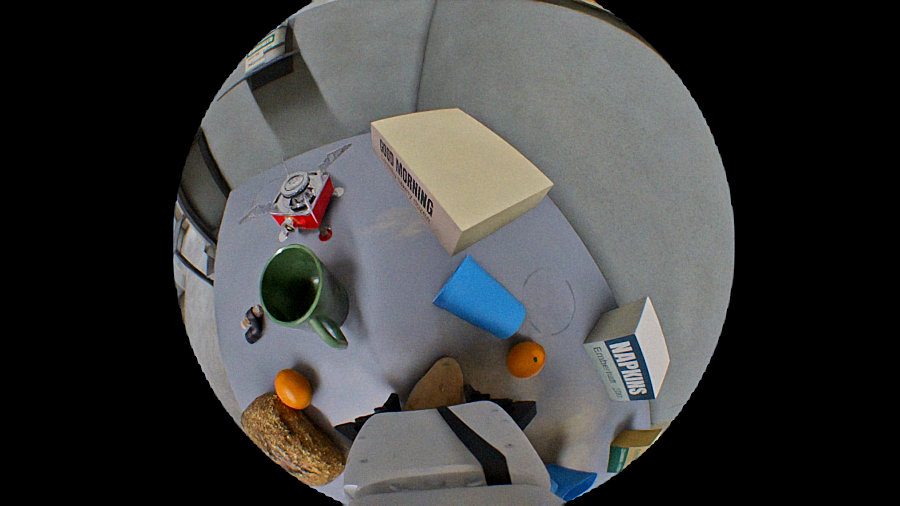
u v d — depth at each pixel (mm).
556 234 350
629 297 277
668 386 137
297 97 446
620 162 228
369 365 189
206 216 408
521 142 417
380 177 331
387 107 757
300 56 292
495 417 82
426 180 250
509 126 424
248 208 237
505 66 328
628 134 190
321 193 232
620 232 274
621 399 170
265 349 149
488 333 238
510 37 258
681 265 158
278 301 144
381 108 745
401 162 272
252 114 338
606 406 188
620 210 262
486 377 208
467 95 496
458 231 229
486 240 308
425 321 231
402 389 183
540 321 258
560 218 377
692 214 123
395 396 152
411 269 261
